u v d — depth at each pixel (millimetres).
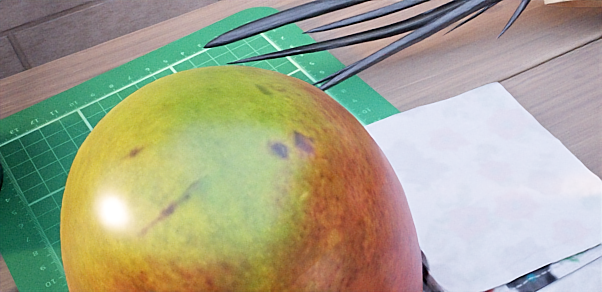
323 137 198
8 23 1524
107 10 1606
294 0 464
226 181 176
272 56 394
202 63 423
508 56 409
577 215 322
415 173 345
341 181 196
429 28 397
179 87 196
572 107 377
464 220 323
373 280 204
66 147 384
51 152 382
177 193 175
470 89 394
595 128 365
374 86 401
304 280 183
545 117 374
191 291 176
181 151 178
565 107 378
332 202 190
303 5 388
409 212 238
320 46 397
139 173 179
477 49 416
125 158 182
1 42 1538
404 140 359
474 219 323
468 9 403
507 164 346
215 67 212
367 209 203
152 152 180
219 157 178
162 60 428
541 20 429
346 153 203
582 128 366
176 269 175
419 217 326
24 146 387
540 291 300
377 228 205
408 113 369
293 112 197
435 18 407
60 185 365
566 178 337
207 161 177
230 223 173
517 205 327
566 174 339
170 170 177
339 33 436
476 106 374
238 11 461
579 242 312
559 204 327
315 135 196
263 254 175
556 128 368
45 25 1561
